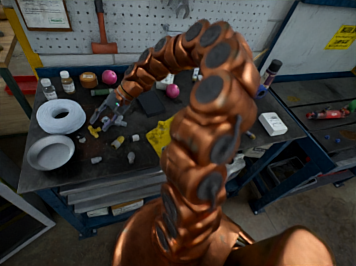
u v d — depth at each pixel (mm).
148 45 1026
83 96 931
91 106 898
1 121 1530
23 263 1193
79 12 820
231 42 324
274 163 1636
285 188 1299
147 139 830
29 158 655
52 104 796
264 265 365
